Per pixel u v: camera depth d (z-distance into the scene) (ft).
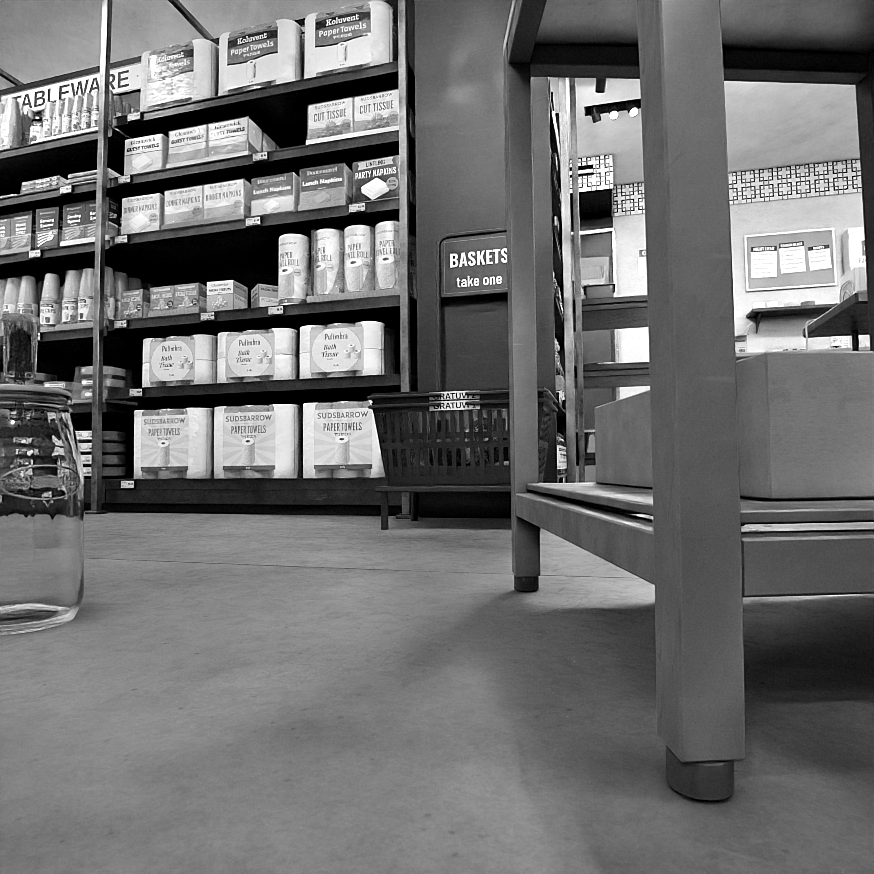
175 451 8.033
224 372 7.893
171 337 8.133
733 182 18.168
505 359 6.860
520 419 2.877
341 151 7.588
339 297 7.517
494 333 6.902
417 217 7.188
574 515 1.789
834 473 1.363
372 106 7.520
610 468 2.495
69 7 11.251
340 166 7.598
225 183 8.019
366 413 7.378
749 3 2.690
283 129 8.634
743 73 3.019
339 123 7.626
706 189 1.089
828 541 1.076
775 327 17.775
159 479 8.005
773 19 2.788
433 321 7.091
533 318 2.898
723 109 1.097
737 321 18.048
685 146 1.092
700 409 1.073
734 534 1.066
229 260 9.081
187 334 8.718
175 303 8.166
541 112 6.853
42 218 8.766
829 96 14.321
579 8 2.728
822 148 16.758
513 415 2.880
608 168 17.111
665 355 1.107
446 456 5.632
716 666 1.056
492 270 6.765
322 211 7.551
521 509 2.707
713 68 1.099
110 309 8.547
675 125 1.093
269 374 7.718
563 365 9.600
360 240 7.506
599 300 9.558
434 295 7.100
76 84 10.229
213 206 8.053
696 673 1.054
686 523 1.064
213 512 7.929
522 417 2.877
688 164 1.090
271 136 8.814
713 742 1.050
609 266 19.057
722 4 2.698
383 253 7.412
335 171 7.613
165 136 8.380
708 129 1.094
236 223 7.860
